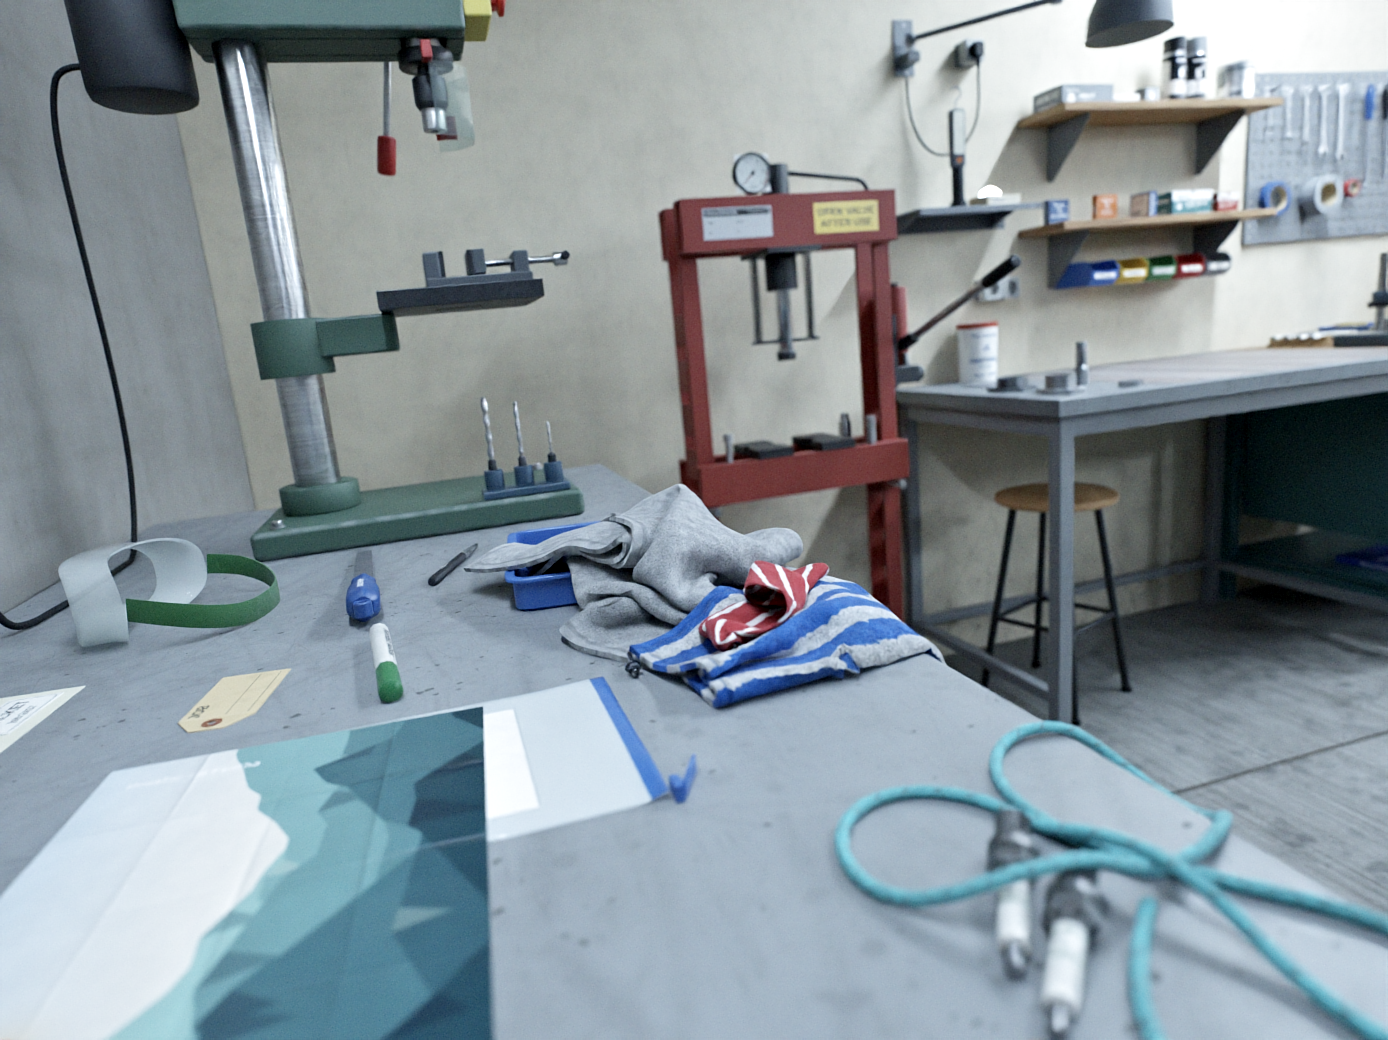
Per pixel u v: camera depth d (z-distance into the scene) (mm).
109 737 528
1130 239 2716
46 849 402
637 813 387
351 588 726
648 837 368
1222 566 2950
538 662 588
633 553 644
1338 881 1578
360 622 719
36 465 1009
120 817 425
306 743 491
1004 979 270
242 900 348
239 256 2011
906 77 2386
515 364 2241
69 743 525
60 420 1092
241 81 979
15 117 1102
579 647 601
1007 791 366
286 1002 288
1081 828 323
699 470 2082
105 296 1317
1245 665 2510
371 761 461
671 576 615
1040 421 1968
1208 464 2937
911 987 271
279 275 1028
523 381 2255
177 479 1535
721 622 533
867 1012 262
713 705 489
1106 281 2535
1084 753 401
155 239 1624
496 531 1039
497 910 328
